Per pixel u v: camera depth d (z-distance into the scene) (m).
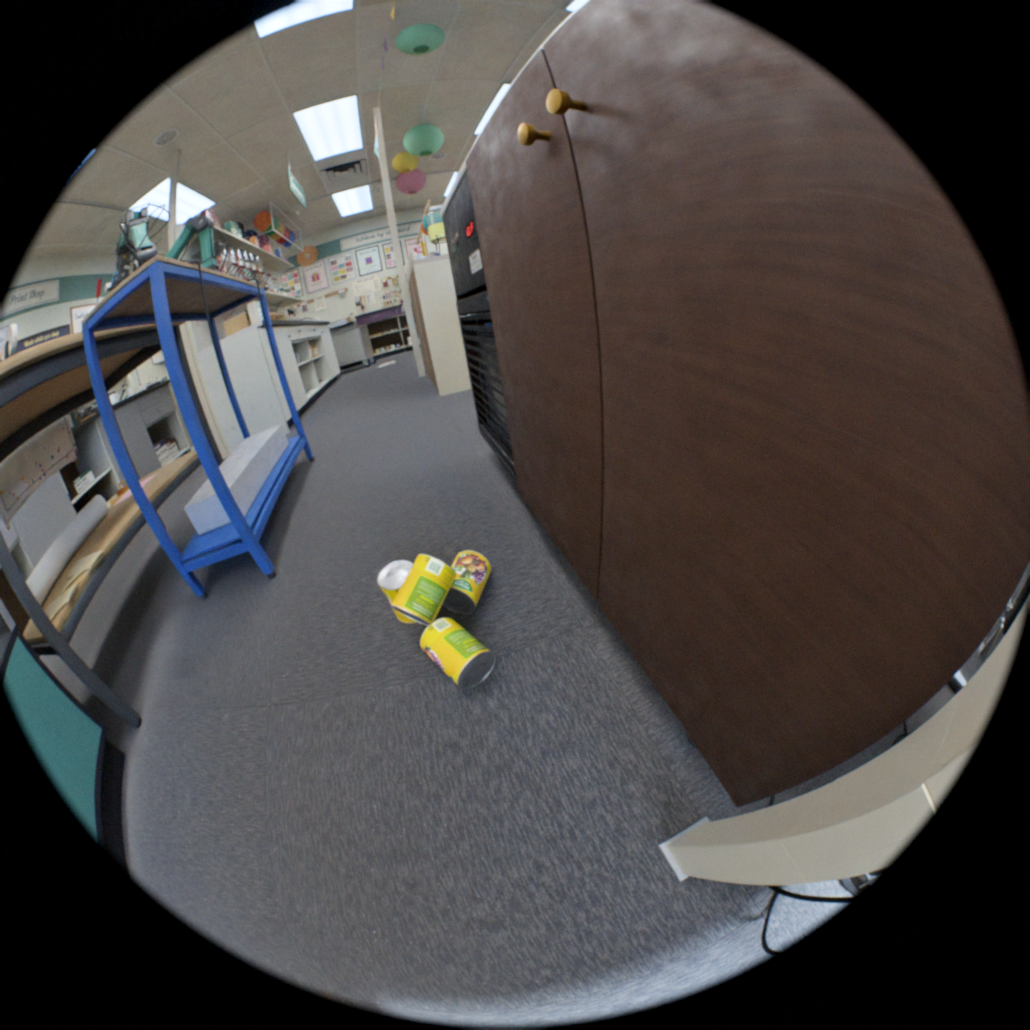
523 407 0.574
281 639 0.581
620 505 0.348
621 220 0.188
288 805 0.278
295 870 0.176
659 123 0.099
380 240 4.777
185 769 0.264
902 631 0.066
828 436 0.109
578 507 0.465
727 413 0.176
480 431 1.098
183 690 0.428
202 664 0.501
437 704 0.455
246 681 0.480
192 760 0.289
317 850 0.220
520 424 0.621
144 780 0.183
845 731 0.089
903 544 0.071
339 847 0.234
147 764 0.223
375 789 0.328
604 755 0.350
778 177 0.065
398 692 0.477
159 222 1.234
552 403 0.447
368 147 2.061
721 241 0.124
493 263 0.479
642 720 0.382
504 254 0.423
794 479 0.137
